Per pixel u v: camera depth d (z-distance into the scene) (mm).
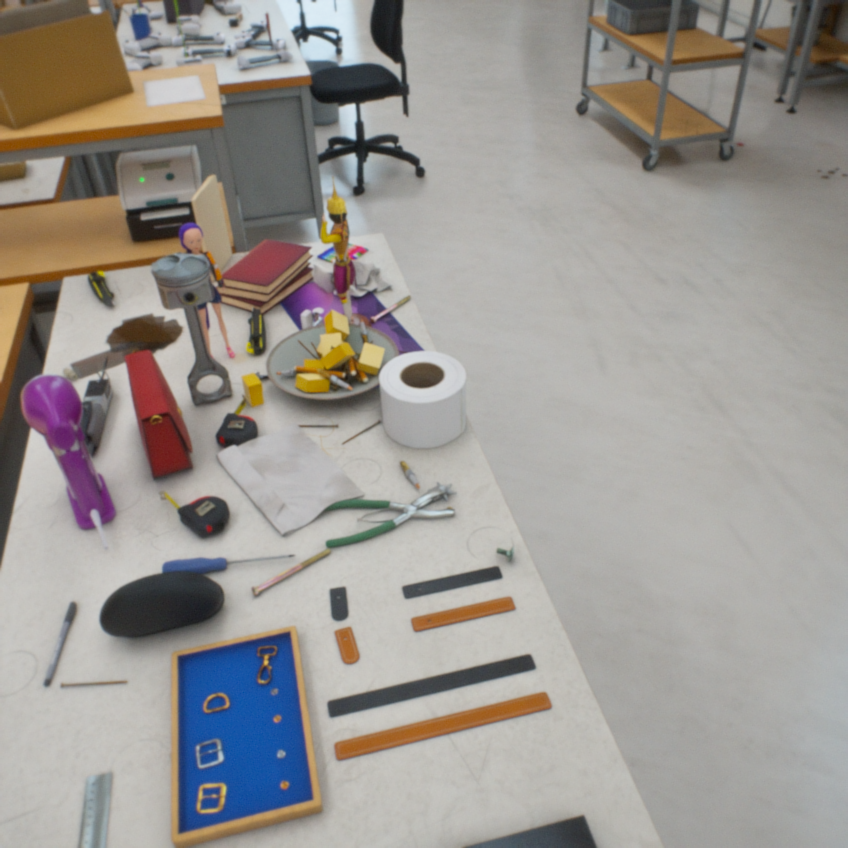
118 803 957
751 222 3744
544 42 6232
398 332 1727
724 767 1744
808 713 1835
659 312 3170
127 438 1484
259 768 977
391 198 4091
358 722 1027
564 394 2784
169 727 1031
